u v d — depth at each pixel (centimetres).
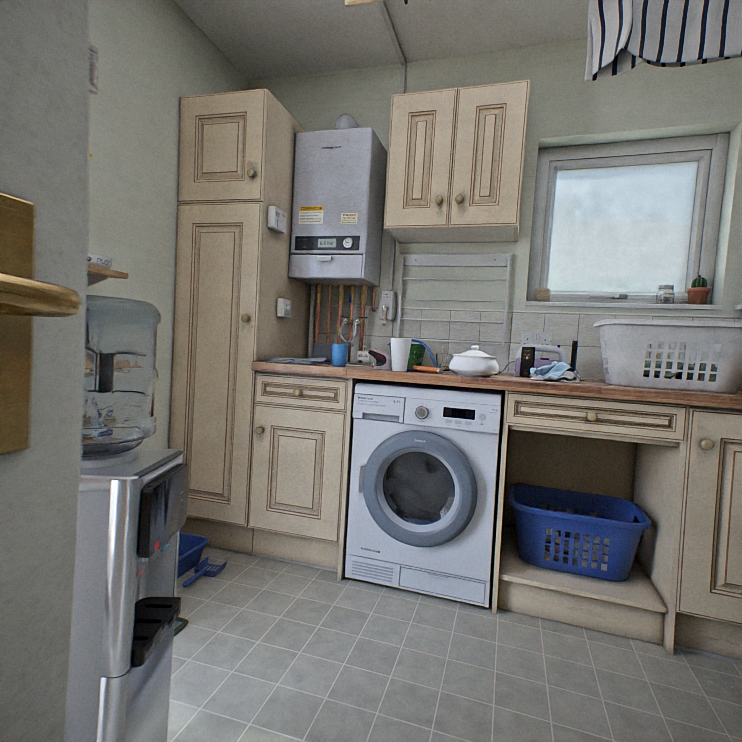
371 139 227.0
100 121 184.6
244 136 214.6
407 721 131.9
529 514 193.3
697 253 225.7
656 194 231.7
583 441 229.1
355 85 259.0
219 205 218.7
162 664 108.1
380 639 166.5
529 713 137.9
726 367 172.8
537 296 236.2
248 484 218.1
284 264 236.3
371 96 256.6
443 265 245.3
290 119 233.1
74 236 32.6
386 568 199.4
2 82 28.0
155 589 112.1
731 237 211.8
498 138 208.8
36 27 29.7
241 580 201.2
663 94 218.0
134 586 92.1
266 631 167.6
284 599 188.3
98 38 182.5
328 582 203.2
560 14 212.3
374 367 205.0
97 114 183.2
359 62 253.4
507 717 135.9
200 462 225.1
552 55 230.7
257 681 143.6
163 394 225.5
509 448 238.9
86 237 33.5
